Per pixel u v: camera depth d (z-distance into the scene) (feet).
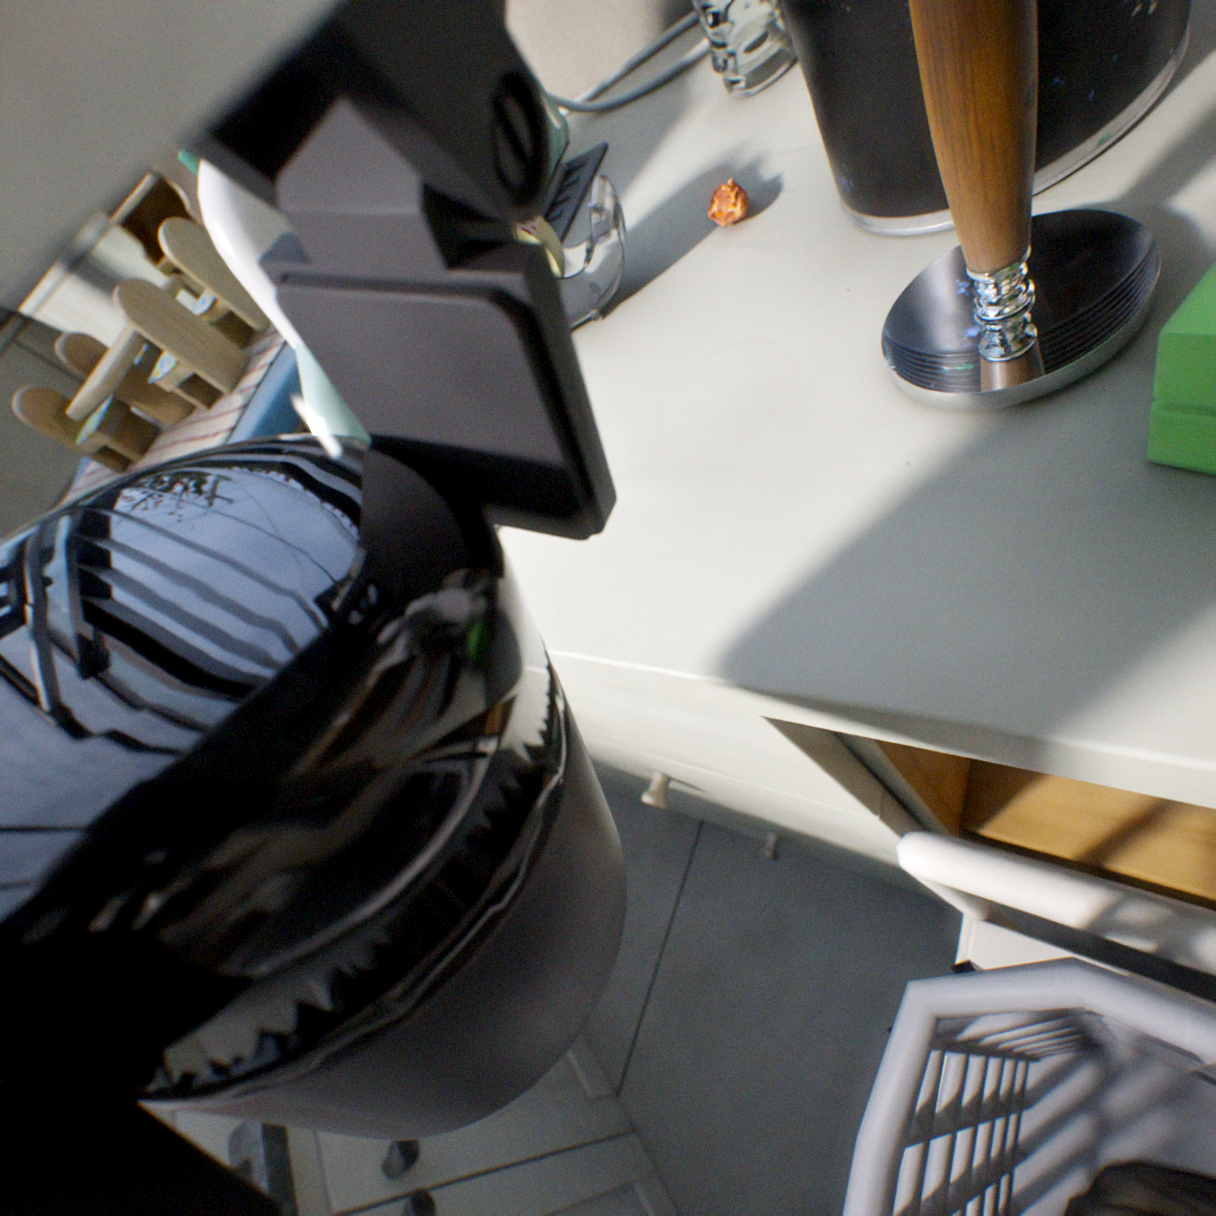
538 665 0.263
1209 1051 0.385
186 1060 0.186
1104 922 0.583
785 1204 2.589
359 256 0.197
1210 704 0.399
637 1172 2.789
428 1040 0.251
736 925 3.175
